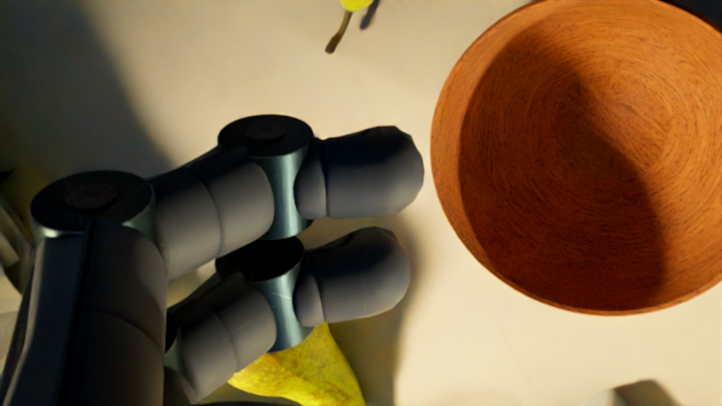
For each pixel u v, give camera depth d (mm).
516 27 321
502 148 359
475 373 422
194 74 421
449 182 343
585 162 362
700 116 334
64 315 101
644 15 314
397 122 393
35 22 442
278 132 137
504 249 351
